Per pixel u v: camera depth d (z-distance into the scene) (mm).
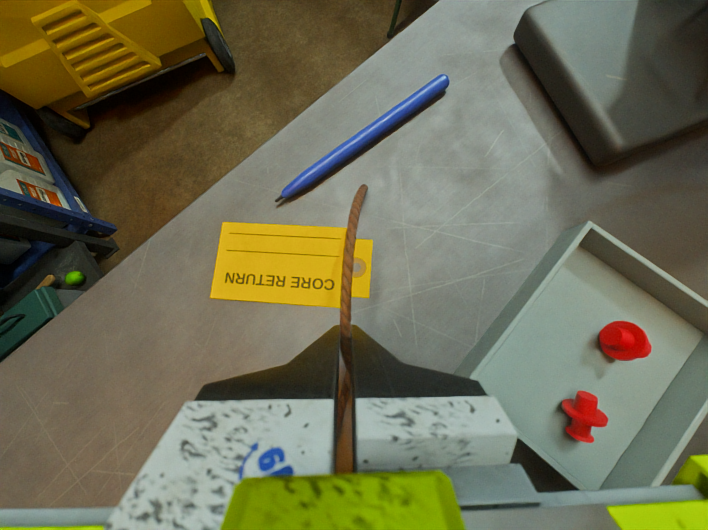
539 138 176
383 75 194
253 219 181
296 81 1267
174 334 171
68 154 1293
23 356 176
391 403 70
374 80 194
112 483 158
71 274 948
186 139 1255
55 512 59
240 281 173
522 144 176
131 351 171
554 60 163
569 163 172
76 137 1258
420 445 63
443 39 196
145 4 934
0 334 775
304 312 167
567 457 140
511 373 149
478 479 63
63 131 1192
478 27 195
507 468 65
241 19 1361
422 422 65
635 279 149
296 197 182
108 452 161
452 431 63
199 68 1325
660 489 66
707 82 150
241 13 1368
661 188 164
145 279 179
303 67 1278
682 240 158
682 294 135
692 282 153
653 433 133
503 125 180
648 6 161
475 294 162
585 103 155
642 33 158
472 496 60
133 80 1166
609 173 169
